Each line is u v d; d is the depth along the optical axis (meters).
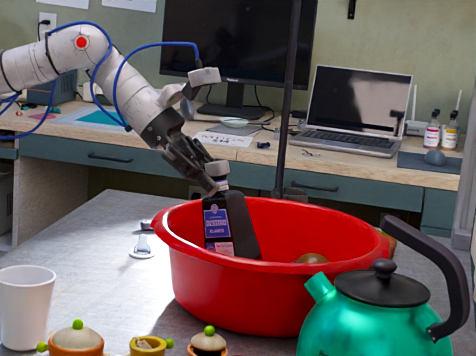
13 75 1.549
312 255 1.623
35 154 2.895
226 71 3.264
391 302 1.210
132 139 2.805
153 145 1.534
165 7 3.273
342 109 3.040
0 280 1.315
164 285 1.646
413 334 1.203
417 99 3.333
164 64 3.302
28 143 2.892
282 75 3.230
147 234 1.924
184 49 3.281
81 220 1.982
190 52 3.279
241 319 1.438
